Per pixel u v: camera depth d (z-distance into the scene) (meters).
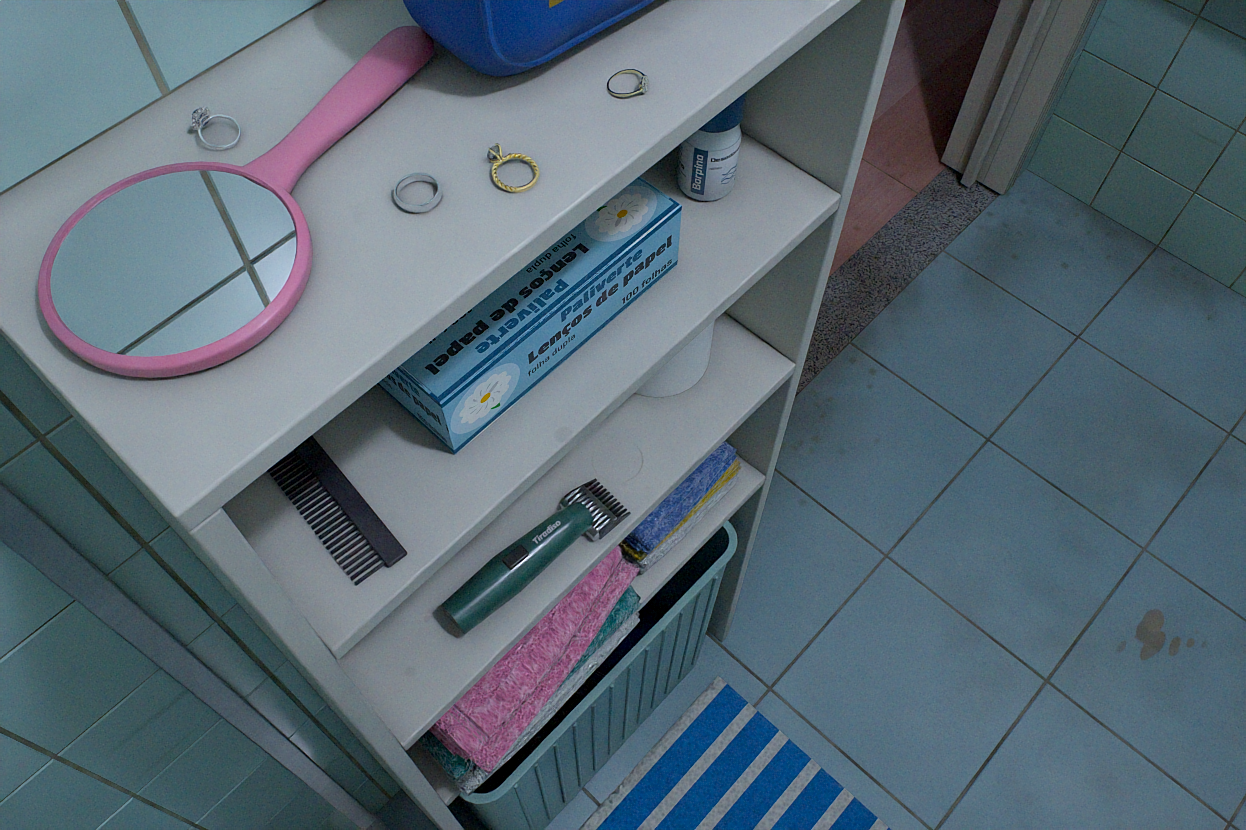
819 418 1.815
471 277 0.454
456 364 0.599
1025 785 1.500
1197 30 1.696
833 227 0.779
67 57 0.461
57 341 0.436
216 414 0.418
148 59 0.492
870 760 1.517
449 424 0.607
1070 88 1.928
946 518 1.717
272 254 0.448
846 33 0.648
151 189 0.467
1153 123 1.856
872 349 1.890
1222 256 1.930
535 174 0.482
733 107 0.669
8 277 0.454
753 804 1.481
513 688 0.876
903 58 2.289
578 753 1.269
